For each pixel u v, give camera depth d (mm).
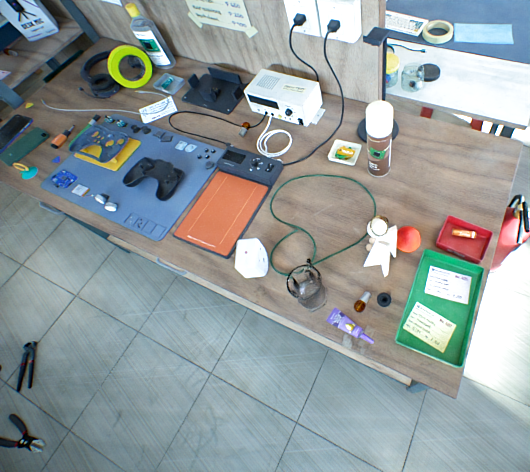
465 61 1021
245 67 1075
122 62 1182
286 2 762
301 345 1374
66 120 1055
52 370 1416
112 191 891
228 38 1000
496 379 1251
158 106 1046
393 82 1004
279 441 1217
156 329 1462
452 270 703
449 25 1081
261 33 929
